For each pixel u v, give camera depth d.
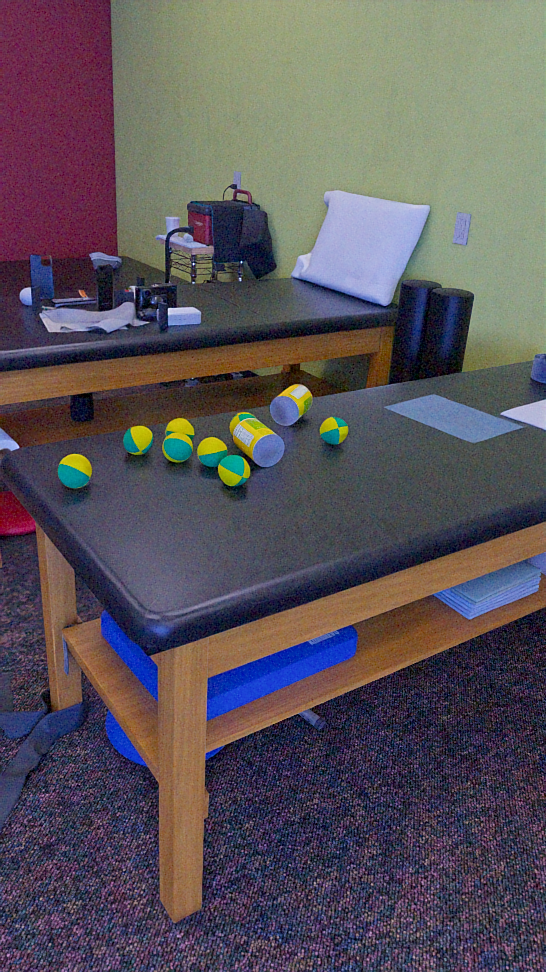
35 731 1.935
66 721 1.975
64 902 1.561
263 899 1.592
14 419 3.002
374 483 1.637
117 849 1.679
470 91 2.860
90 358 2.491
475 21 2.782
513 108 2.725
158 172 4.951
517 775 1.939
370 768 1.932
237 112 4.104
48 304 2.902
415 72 3.056
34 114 5.032
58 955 1.463
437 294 2.747
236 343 2.787
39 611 2.443
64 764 1.886
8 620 2.392
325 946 1.510
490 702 2.180
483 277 2.983
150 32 4.682
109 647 1.776
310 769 1.917
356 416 2.000
